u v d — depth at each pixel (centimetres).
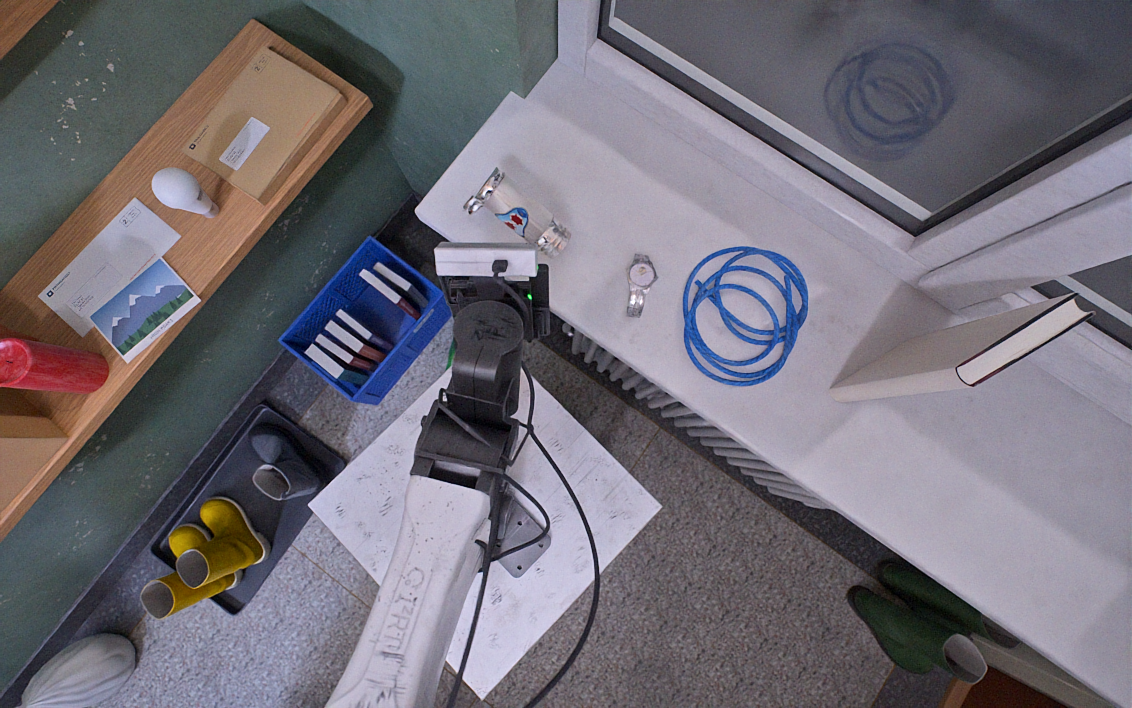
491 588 64.7
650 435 159.9
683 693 147.8
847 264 69.7
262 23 89.0
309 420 161.2
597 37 69.8
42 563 123.4
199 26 80.6
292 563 154.2
